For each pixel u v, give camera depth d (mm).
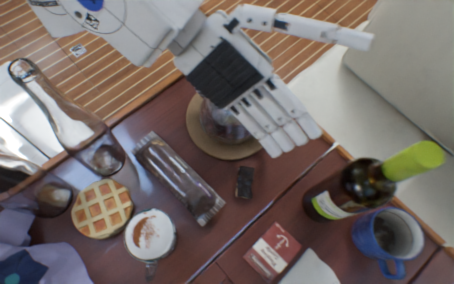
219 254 618
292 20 290
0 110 1045
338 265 602
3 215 551
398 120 1025
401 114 1032
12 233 546
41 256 548
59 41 1593
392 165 369
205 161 661
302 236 617
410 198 939
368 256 590
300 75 1078
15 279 532
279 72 1592
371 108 1038
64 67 1543
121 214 594
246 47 321
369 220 554
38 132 1025
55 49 1576
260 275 588
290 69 1601
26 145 1011
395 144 997
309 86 1055
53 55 1563
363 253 594
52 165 634
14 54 1554
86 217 590
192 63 345
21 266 534
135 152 634
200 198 574
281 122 366
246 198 638
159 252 477
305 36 294
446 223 917
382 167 389
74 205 600
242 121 387
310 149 681
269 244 591
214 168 657
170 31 282
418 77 904
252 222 642
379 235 612
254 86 340
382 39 923
